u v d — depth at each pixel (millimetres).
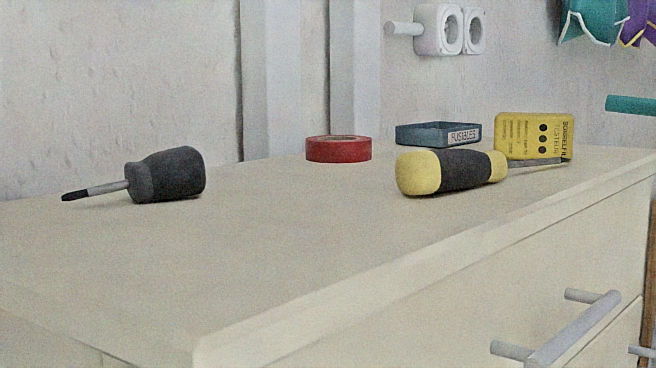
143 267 318
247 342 250
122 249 348
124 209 441
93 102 584
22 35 530
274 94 682
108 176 603
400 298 329
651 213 2006
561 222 516
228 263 324
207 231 384
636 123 1859
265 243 359
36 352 327
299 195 483
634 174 621
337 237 370
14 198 539
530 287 482
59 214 428
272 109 682
